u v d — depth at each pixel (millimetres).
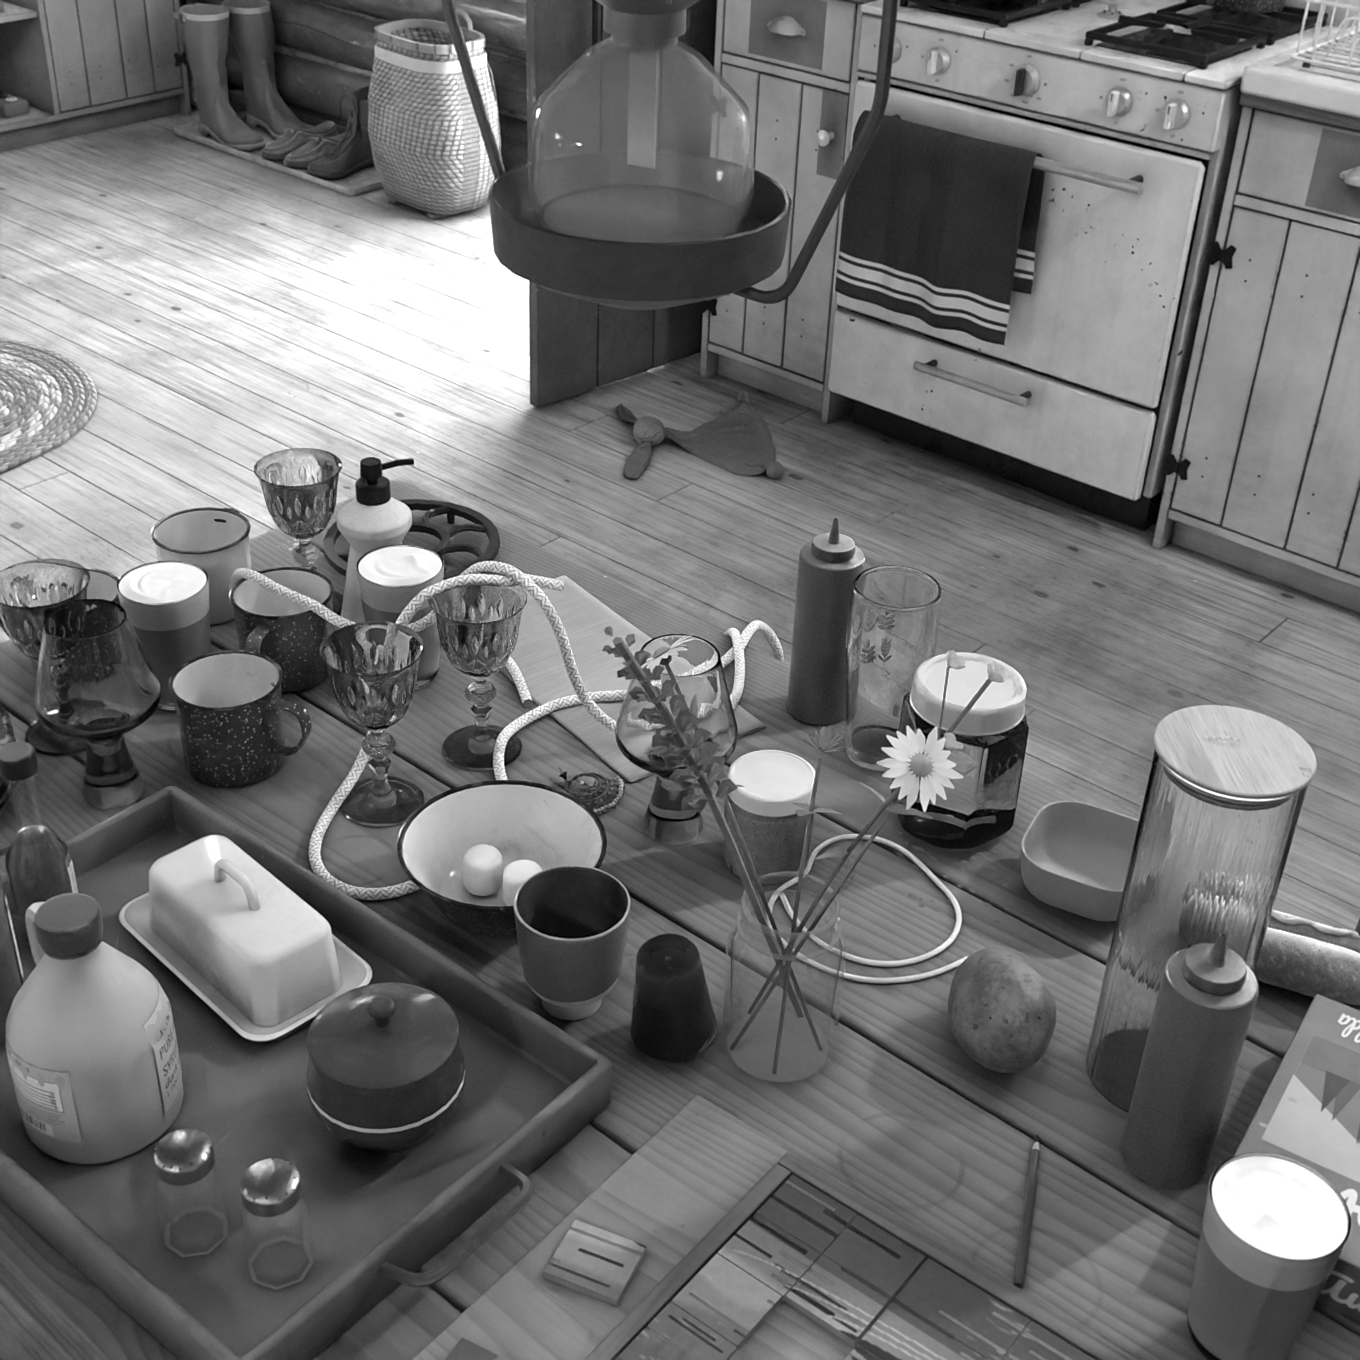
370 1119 1080
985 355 3824
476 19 4970
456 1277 1052
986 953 1213
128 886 1333
